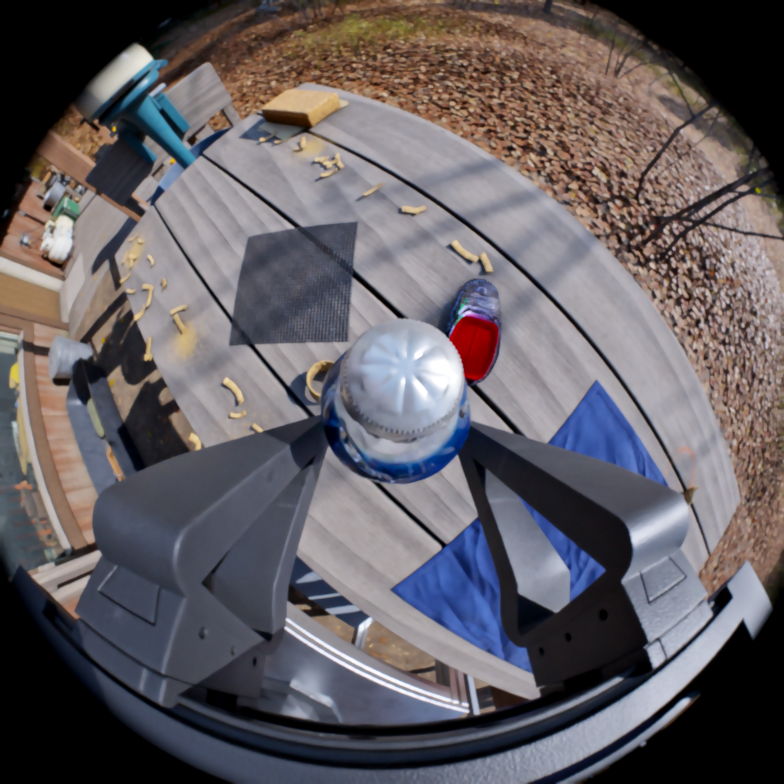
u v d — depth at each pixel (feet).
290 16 4.566
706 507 0.658
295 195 0.839
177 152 1.309
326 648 0.935
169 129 1.060
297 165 0.851
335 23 4.762
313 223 0.824
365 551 0.752
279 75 5.177
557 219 0.776
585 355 0.746
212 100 1.301
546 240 0.774
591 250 0.762
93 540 2.331
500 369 0.761
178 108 1.105
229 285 0.831
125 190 1.366
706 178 3.342
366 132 0.844
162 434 3.614
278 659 0.905
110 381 3.789
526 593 0.172
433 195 0.806
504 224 0.785
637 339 0.735
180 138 1.427
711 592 2.790
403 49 4.359
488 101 4.372
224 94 1.329
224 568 0.165
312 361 0.794
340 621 3.268
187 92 1.014
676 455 0.696
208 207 0.870
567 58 4.163
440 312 0.780
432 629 0.720
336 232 0.812
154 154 1.309
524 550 0.199
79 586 1.358
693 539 0.653
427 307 0.783
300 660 0.900
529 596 0.172
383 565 0.746
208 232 0.857
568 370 0.747
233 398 0.804
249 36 4.814
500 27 4.274
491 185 0.797
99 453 3.516
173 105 1.009
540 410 0.746
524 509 0.233
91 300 4.033
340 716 0.856
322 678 0.886
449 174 0.808
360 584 0.746
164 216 0.894
